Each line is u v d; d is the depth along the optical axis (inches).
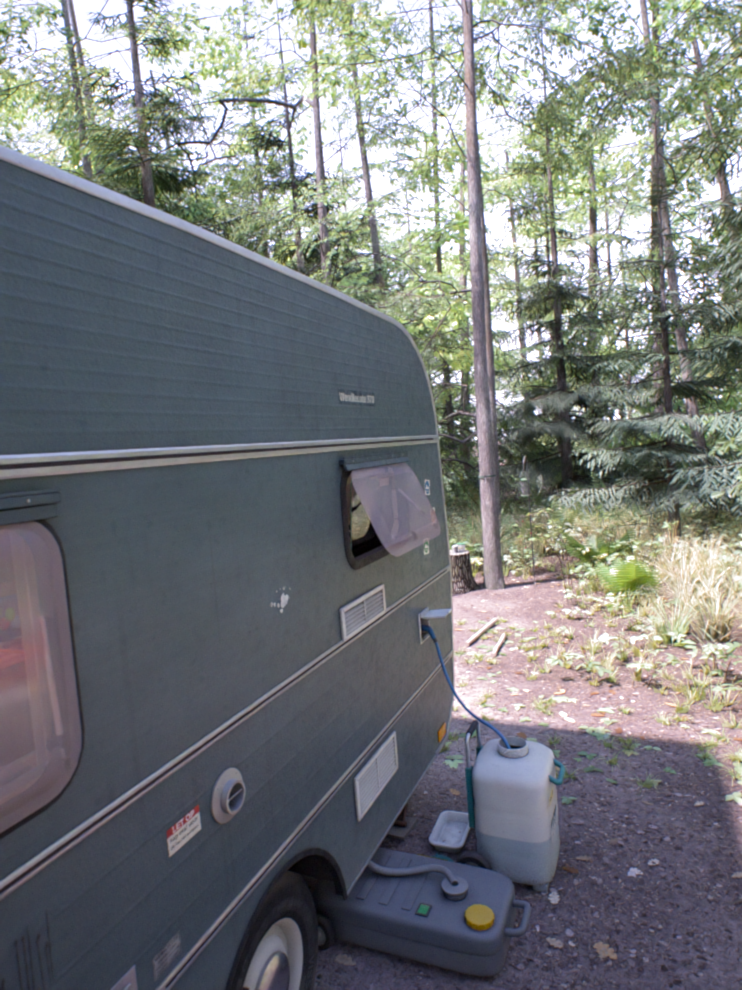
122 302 53.67
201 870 59.50
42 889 44.37
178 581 58.41
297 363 80.24
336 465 88.93
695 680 177.29
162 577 56.54
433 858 101.87
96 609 49.73
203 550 61.85
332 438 88.18
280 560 74.49
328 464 86.73
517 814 101.15
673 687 173.70
